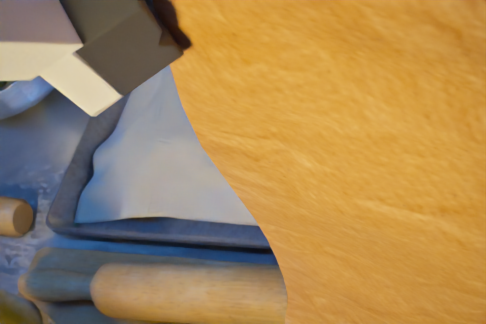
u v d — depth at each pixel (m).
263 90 0.131
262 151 0.154
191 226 0.907
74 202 0.967
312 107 0.130
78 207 0.965
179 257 0.863
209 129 0.153
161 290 0.789
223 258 0.874
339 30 0.111
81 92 0.122
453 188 0.136
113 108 1.025
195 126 0.154
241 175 0.169
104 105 0.127
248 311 0.757
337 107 0.129
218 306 0.767
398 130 0.126
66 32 0.114
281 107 0.133
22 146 1.058
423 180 0.137
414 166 0.135
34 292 0.856
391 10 0.102
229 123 0.149
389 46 0.110
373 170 0.140
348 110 0.128
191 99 0.144
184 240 0.869
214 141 0.157
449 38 0.103
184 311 0.783
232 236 0.884
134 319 0.840
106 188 0.947
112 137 0.997
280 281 0.751
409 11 0.100
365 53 0.115
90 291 0.831
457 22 0.099
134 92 1.033
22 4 0.112
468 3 0.096
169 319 0.798
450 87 0.114
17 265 0.959
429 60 0.109
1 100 1.022
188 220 0.913
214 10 0.118
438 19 0.100
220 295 0.766
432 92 0.116
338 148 0.139
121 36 0.117
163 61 0.126
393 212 0.149
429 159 0.131
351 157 0.139
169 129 0.928
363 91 0.123
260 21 0.116
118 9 0.115
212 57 0.130
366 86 0.122
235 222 0.887
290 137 0.145
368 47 0.112
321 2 0.106
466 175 0.132
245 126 0.148
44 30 0.112
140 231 0.926
